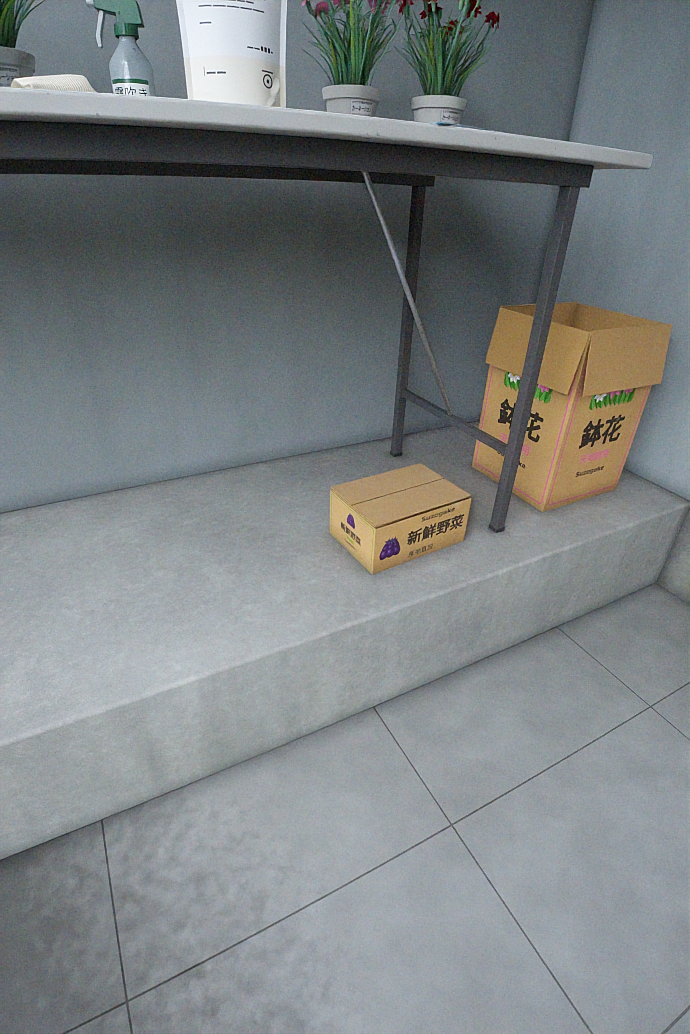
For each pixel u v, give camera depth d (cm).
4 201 99.3
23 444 123.7
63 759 82.1
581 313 144.0
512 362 130.9
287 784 101.6
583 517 134.4
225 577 109.7
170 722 89.3
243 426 148.8
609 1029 70.2
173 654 90.9
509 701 120.0
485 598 116.4
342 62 92.3
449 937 80.1
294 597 104.8
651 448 150.8
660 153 128.2
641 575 150.9
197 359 133.2
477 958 77.7
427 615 109.0
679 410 140.6
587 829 95.0
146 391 131.2
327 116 60.6
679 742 111.1
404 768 105.2
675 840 93.2
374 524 105.5
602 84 136.6
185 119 54.5
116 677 86.2
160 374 130.7
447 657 121.7
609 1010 72.0
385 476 123.3
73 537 120.6
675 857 90.6
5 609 99.2
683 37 116.2
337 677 105.3
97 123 54.6
